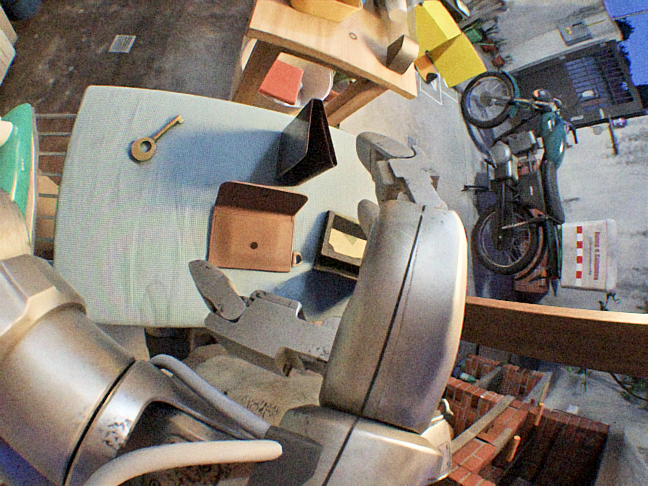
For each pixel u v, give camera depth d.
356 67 0.523
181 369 0.071
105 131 0.255
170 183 0.305
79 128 0.234
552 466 0.701
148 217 0.290
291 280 0.389
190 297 0.316
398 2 0.507
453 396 1.405
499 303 0.478
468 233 2.121
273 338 0.091
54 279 0.054
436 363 0.062
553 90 2.321
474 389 1.328
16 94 0.544
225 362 0.266
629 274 1.563
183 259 0.313
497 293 2.443
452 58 1.873
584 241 1.127
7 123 0.135
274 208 0.365
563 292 2.299
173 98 0.303
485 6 2.157
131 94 0.271
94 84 0.795
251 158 0.362
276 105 0.897
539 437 0.847
